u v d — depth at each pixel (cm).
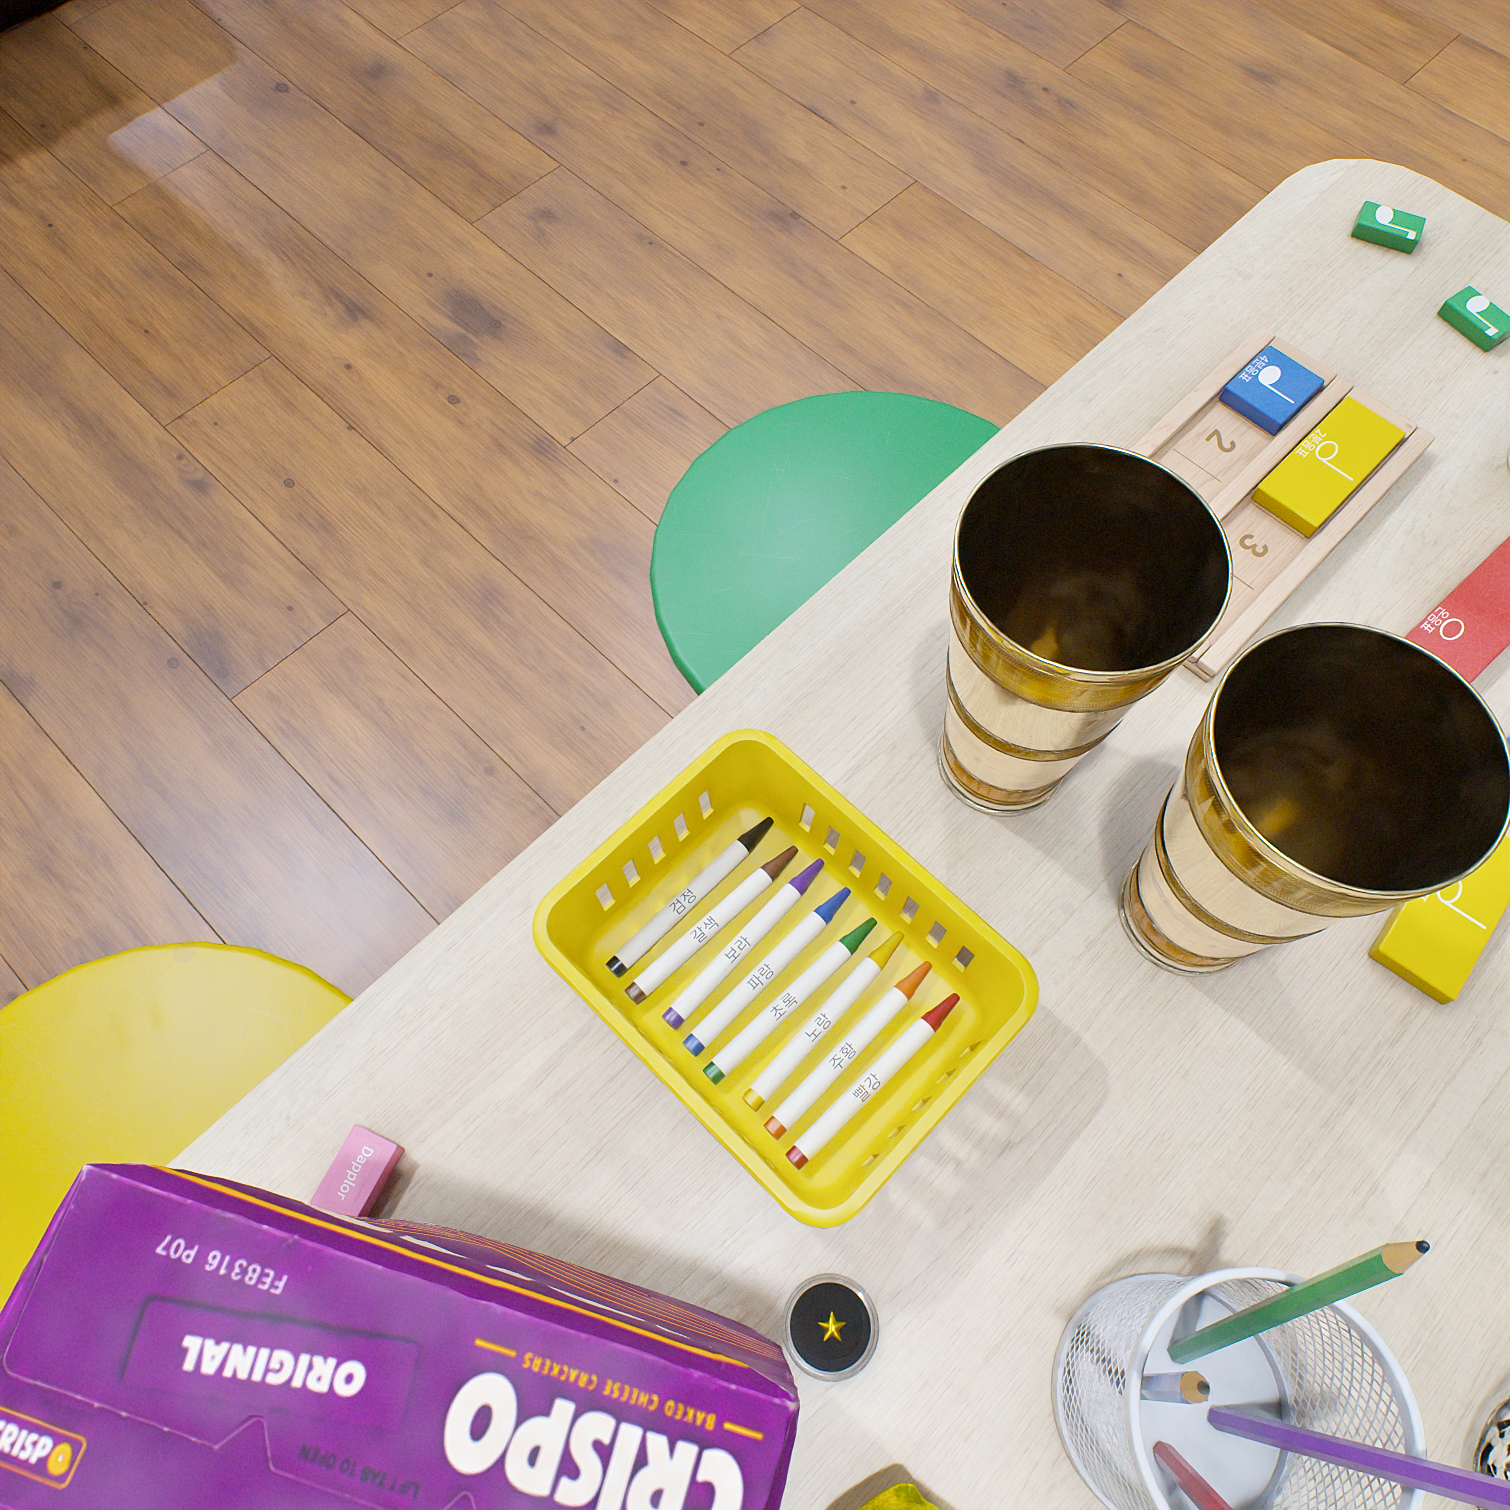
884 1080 45.6
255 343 135.8
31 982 104.6
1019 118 152.3
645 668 118.2
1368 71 156.4
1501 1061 47.1
